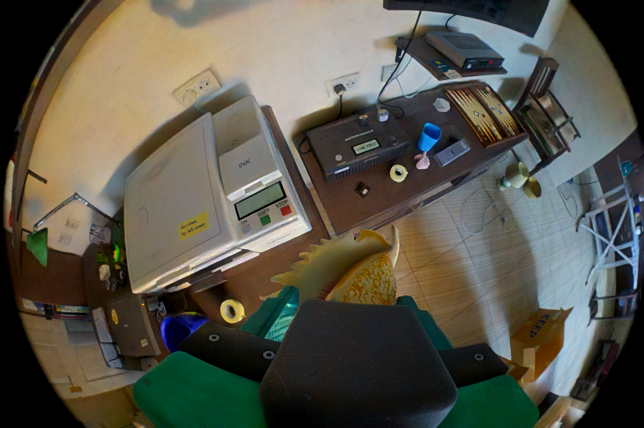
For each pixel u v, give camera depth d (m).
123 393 0.813
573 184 1.052
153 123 0.397
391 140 0.606
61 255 0.365
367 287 0.124
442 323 0.997
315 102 0.653
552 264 0.940
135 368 0.370
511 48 0.508
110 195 0.474
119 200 0.528
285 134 0.749
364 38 0.449
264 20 0.307
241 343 0.055
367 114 0.639
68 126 0.158
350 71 0.568
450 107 0.732
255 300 0.419
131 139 0.382
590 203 0.921
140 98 0.304
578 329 0.633
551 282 0.903
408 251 1.131
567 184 1.068
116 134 0.327
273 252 0.443
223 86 0.435
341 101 0.659
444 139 0.693
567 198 1.037
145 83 0.280
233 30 0.298
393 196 0.655
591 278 0.740
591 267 0.775
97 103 0.206
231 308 0.418
